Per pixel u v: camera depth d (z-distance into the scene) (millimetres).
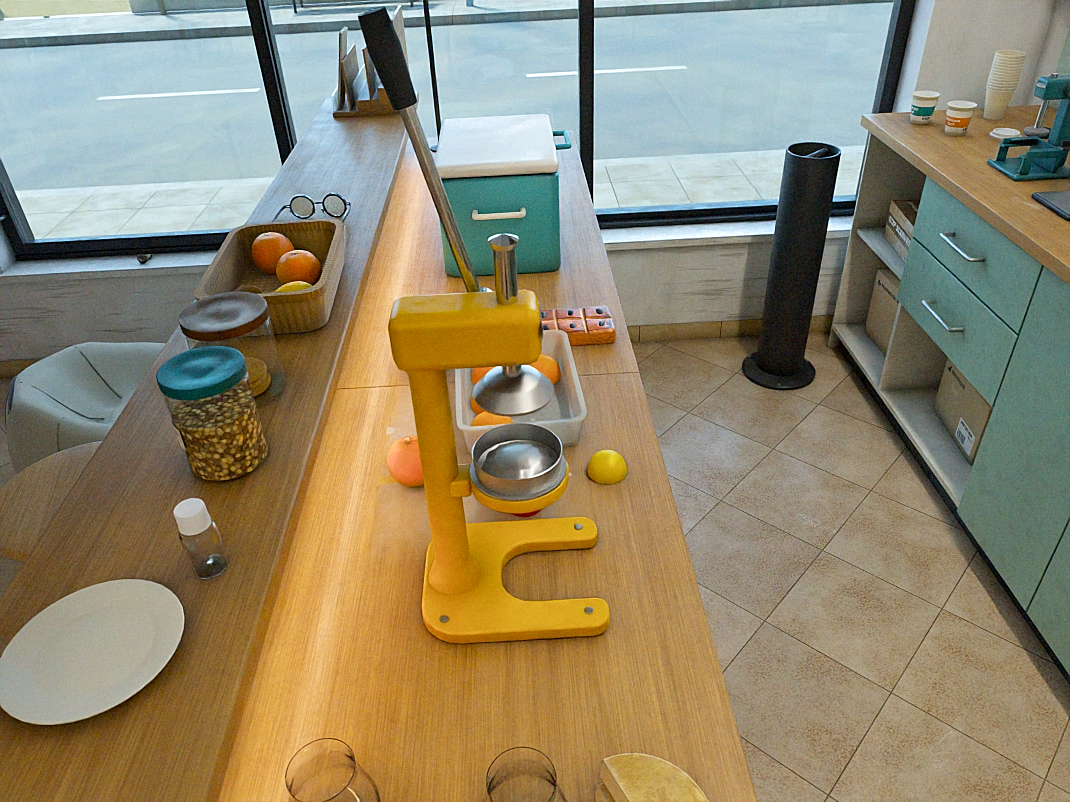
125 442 1070
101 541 916
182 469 1017
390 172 1917
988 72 2706
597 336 1505
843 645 2011
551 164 1637
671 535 1095
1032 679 1910
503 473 898
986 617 2063
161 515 948
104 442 1072
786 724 1840
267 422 1094
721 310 3193
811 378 2966
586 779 816
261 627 818
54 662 769
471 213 1689
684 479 2553
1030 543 1914
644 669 921
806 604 2122
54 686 747
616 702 887
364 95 2352
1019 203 1984
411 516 1148
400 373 1461
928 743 1788
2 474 2720
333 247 1380
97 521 944
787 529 2352
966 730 1810
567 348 1509
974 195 2039
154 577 866
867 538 2309
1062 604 1810
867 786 1714
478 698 899
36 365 2572
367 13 687
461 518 956
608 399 1366
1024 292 1883
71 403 2587
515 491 882
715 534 2347
